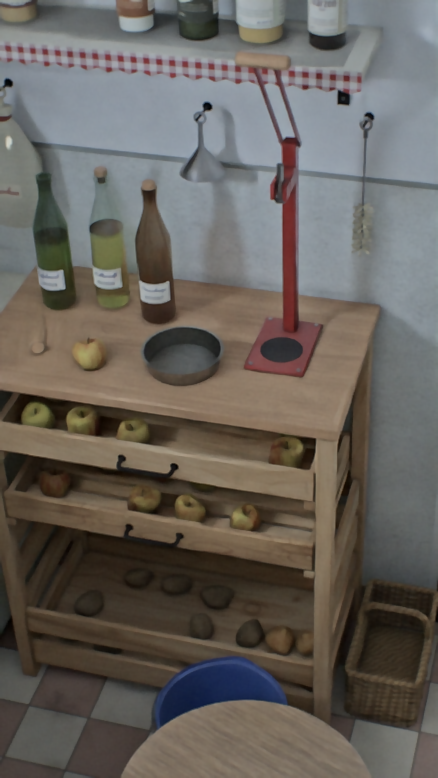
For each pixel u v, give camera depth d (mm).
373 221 2605
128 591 3260
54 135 2688
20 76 2625
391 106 2446
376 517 3089
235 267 2763
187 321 2688
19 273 2928
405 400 2855
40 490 2854
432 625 3026
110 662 3032
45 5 2483
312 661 2854
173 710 2814
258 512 2725
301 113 2505
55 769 2926
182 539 2701
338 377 2522
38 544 3047
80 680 3125
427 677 3100
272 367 2541
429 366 2782
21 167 2663
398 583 3130
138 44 2323
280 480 2524
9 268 2933
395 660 3133
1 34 2378
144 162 2667
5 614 3140
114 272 2670
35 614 2999
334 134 2513
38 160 2670
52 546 3147
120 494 2836
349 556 2983
